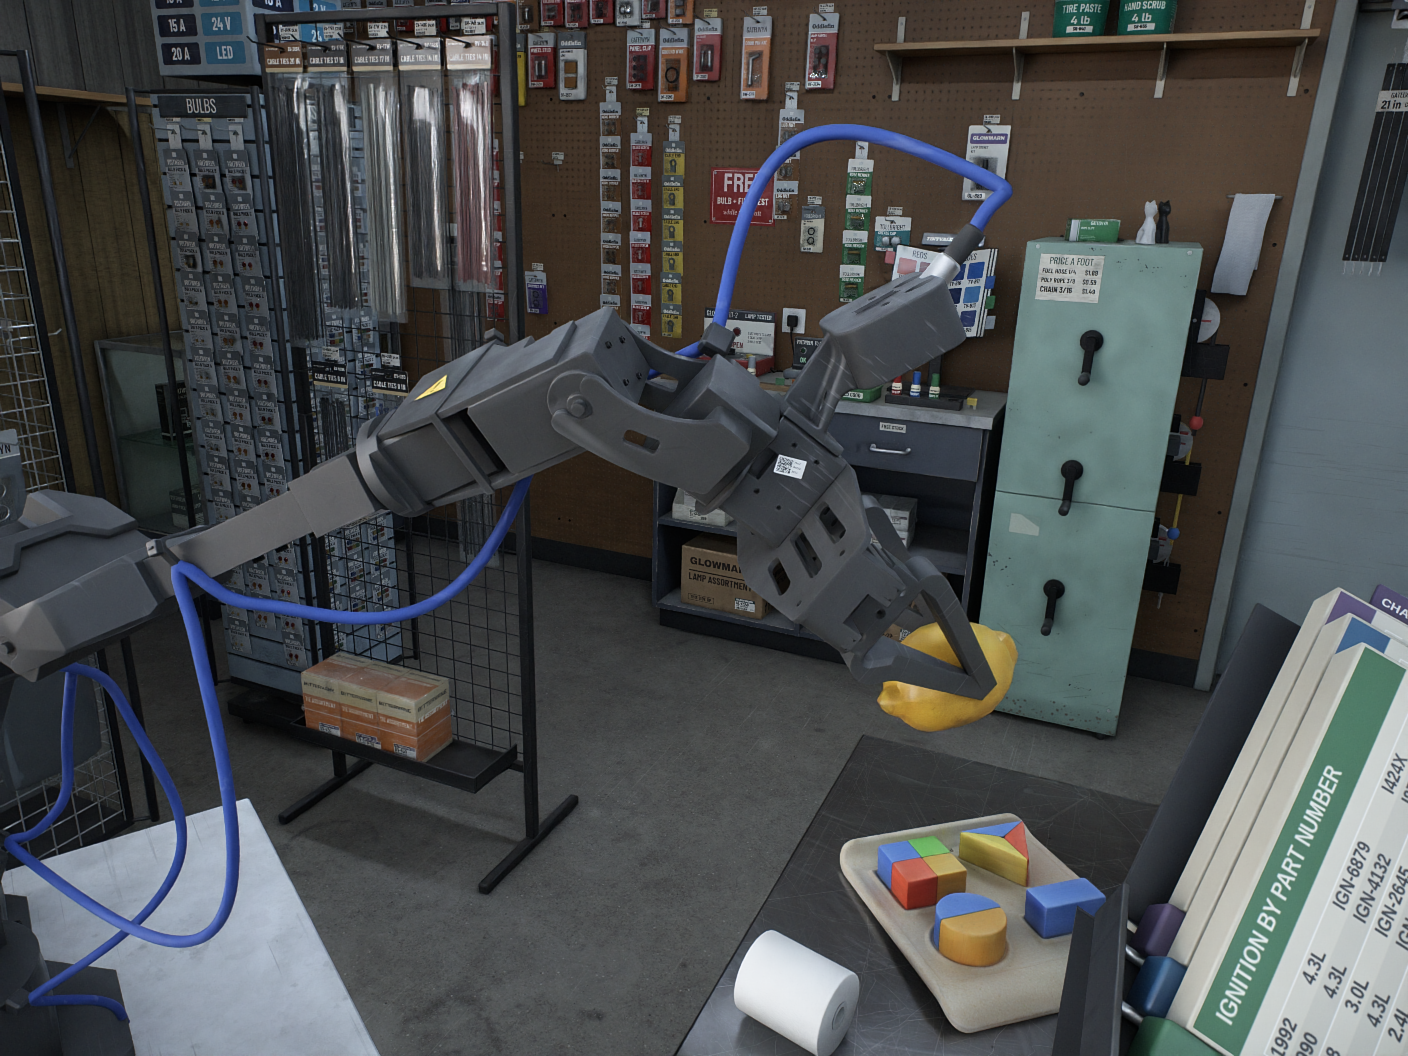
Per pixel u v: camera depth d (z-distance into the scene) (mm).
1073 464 2804
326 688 2359
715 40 3371
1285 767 478
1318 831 449
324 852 2392
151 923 814
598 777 2729
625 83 3565
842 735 2980
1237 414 3066
